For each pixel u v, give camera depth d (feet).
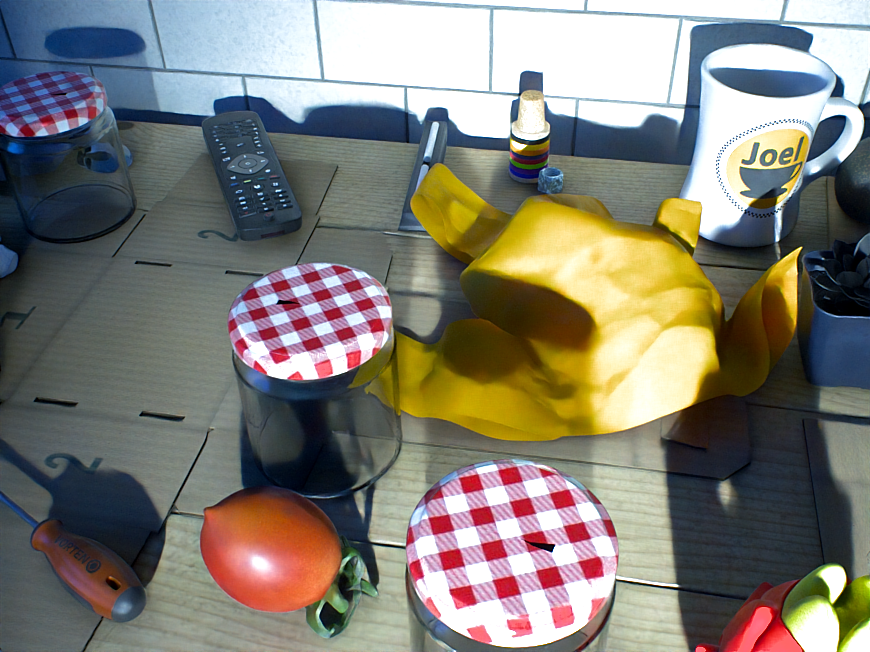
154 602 1.516
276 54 2.705
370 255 2.222
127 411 1.838
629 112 2.607
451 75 2.640
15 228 2.360
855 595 1.077
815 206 2.361
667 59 2.489
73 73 2.252
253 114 2.635
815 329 1.759
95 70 2.860
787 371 1.901
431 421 1.800
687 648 1.434
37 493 1.683
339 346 1.469
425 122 2.753
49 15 2.767
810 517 1.619
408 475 1.710
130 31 2.749
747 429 1.767
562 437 1.761
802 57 2.135
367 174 2.525
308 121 2.829
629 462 1.711
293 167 2.542
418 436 1.771
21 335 2.023
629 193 2.425
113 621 1.490
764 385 1.871
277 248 2.252
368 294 1.569
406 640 1.454
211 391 1.877
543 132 2.391
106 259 2.233
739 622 1.149
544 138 2.399
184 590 1.532
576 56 2.532
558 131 2.688
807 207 2.358
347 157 2.597
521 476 1.271
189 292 2.127
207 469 1.718
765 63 2.187
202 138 2.697
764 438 1.762
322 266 1.632
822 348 1.772
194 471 1.716
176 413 1.831
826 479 1.672
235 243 2.272
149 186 2.501
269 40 2.680
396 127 2.783
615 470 1.709
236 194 2.310
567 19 2.472
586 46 2.509
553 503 1.234
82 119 2.125
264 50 2.704
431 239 2.285
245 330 1.503
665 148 2.656
